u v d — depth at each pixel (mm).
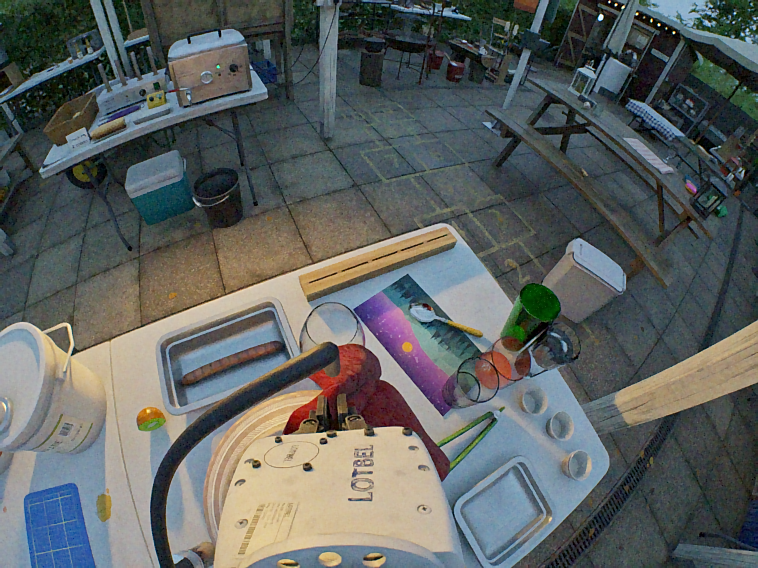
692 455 1046
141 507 364
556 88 1863
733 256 2341
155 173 1447
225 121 2420
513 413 527
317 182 1971
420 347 592
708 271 2026
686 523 827
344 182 1991
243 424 299
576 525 920
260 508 90
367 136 2365
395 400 326
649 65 4078
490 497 436
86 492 350
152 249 1561
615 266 1268
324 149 2205
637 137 1648
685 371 462
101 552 296
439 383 553
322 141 2270
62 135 940
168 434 448
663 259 1302
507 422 517
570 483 445
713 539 739
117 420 445
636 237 1369
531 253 1792
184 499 390
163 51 1740
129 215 1701
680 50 3325
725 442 1062
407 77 3358
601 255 1296
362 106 2703
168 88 1223
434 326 621
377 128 2460
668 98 4821
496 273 1670
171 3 1465
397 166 2149
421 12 3658
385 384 336
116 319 1294
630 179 2729
